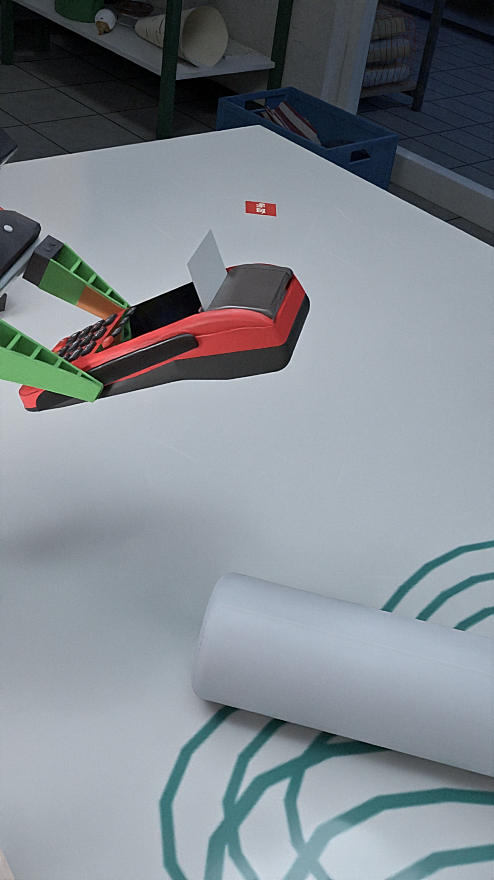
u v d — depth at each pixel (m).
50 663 0.692
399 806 0.636
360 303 1.172
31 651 0.699
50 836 0.590
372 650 0.630
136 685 0.686
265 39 3.651
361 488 0.892
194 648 0.719
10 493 0.828
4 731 0.644
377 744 0.646
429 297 1.206
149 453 0.894
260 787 0.634
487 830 0.630
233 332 0.587
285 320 0.599
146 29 3.534
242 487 0.872
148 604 0.748
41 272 0.681
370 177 3.288
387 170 3.323
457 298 1.213
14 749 0.634
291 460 0.912
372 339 1.108
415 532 0.853
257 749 0.657
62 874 0.572
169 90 3.331
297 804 0.628
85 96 3.833
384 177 3.335
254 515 0.844
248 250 1.247
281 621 0.638
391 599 0.784
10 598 0.736
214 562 0.793
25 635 0.709
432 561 0.826
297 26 3.520
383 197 1.439
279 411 0.973
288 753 0.657
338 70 3.527
